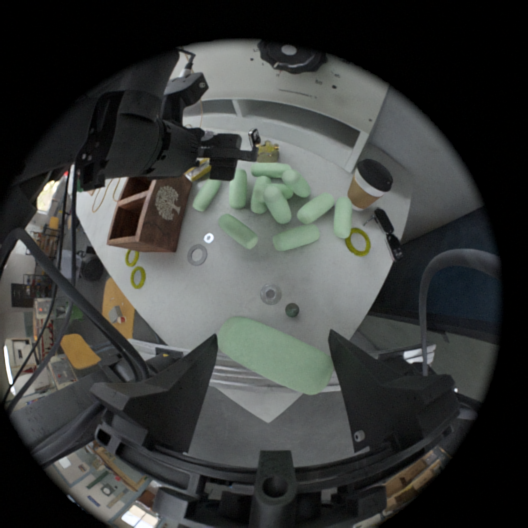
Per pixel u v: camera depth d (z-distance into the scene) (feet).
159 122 0.167
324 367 0.264
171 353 0.906
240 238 0.821
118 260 1.170
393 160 0.584
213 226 0.953
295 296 0.859
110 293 2.570
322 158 0.767
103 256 1.242
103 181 0.169
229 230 0.831
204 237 0.968
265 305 0.896
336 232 0.737
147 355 0.981
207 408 4.291
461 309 0.315
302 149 0.795
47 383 4.643
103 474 3.331
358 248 0.763
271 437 3.865
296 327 0.861
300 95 0.333
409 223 1.110
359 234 0.756
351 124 0.362
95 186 0.167
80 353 1.663
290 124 0.649
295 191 0.725
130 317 2.415
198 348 0.300
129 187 0.741
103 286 5.312
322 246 0.815
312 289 0.837
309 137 0.654
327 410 3.499
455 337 0.366
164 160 0.270
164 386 0.196
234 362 0.839
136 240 0.677
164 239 0.866
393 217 0.675
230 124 0.833
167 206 0.801
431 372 0.278
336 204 0.723
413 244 1.142
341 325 0.802
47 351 4.301
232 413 4.113
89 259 4.276
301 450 3.641
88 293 5.731
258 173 0.809
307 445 3.601
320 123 0.593
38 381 3.835
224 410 4.166
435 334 0.612
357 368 0.203
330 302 0.816
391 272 1.509
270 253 0.882
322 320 0.828
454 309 0.386
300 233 0.747
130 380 0.479
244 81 0.325
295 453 3.684
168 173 0.355
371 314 1.683
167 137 0.222
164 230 0.843
